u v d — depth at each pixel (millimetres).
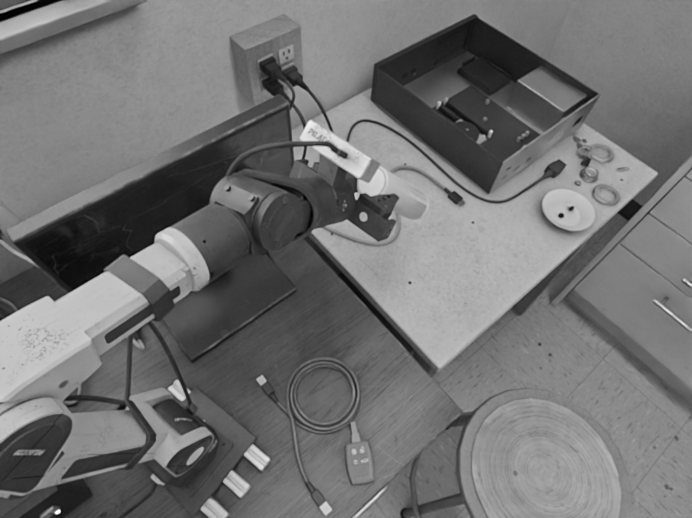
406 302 832
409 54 1060
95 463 407
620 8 1490
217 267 380
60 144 737
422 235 911
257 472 677
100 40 667
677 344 1330
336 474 680
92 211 510
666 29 1420
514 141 1037
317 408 729
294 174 568
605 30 1565
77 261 545
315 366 759
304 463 686
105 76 709
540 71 1057
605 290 1437
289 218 428
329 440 704
